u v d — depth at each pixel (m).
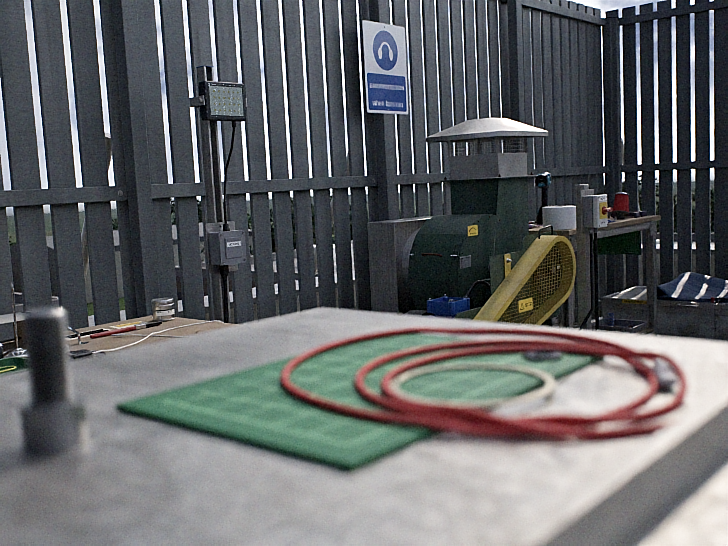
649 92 5.431
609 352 0.492
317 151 3.482
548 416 0.368
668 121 5.371
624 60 5.517
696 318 4.666
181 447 0.376
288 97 3.352
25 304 2.531
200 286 3.038
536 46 4.852
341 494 0.309
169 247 2.927
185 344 0.630
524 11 4.733
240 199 3.169
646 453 0.274
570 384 0.453
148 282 2.760
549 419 0.368
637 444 0.348
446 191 4.208
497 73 4.537
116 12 2.669
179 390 0.470
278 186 3.278
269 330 0.673
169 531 0.283
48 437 0.376
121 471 0.348
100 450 0.378
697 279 5.097
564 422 0.369
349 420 0.393
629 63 5.497
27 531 0.290
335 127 3.561
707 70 5.172
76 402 0.388
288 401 0.434
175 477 0.337
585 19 5.254
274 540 0.272
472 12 4.330
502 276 2.932
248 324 0.708
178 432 0.400
